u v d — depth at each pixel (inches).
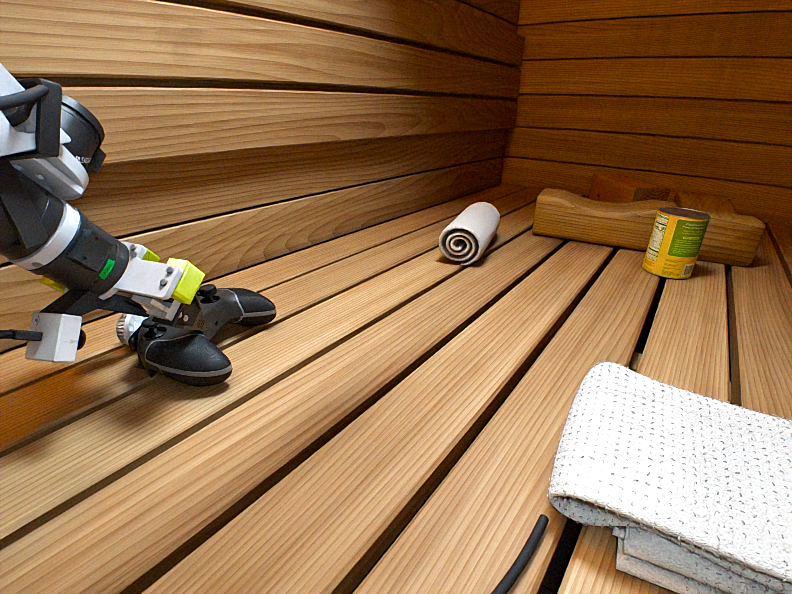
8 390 14.67
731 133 39.24
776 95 36.11
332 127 27.68
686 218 23.51
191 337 14.70
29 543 9.30
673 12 38.56
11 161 10.07
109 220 19.34
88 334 18.28
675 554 8.60
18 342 17.58
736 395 15.65
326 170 29.89
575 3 43.32
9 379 15.10
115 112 17.31
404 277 24.84
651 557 8.70
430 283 24.17
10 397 14.15
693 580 8.55
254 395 15.22
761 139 37.95
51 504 10.35
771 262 28.45
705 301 22.27
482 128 45.15
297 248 29.74
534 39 47.14
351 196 32.84
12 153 8.80
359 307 21.13
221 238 24.56
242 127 22.40
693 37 38.34
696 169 42.13
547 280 24.70
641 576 8.71
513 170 54.44
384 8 28.35
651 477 9.07
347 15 25.94
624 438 10.17
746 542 7.81
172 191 21.42
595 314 20.70
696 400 11.14
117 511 10.24
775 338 18.61
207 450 12.24
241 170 24.37
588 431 10.63
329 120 27.29
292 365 16.51
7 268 16.57
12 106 7.68
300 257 27.87
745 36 35.95
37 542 9.34
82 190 11.26
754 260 28.76
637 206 30.09
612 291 23.34
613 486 9.10
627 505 8.72
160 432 12.86
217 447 12.37
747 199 40.30
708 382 15.53
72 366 16.32
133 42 17.05
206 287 16.93
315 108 26.07
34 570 8.73
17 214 9.49
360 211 34.24
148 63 17.77
